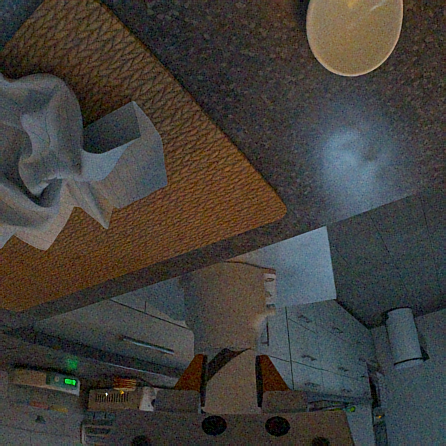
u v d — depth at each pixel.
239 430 0.105
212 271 0.577
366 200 0.266
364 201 0.267
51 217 0.188
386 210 1.866
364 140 0.211
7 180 0.177
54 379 0.882
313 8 0.127
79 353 0.740
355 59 0.145
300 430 0.104
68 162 0.161
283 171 0.236
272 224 0.292
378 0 0.128
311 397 1.745
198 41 0.154
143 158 0.204
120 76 0.164
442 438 2.787
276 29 0.149
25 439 1.010
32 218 0.185
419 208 1.856
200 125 0.194
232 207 0.263
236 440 0.101
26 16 0.130
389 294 3.005
